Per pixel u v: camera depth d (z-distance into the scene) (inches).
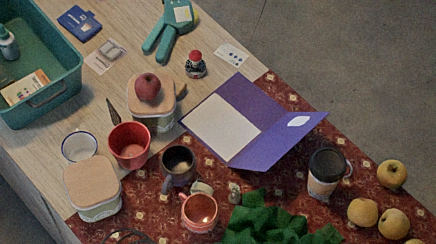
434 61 123.56
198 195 66.51
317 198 69.44
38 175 70.84
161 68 77.46
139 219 68.50
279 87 76.28
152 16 81.08
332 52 124.40
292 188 70.27
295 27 127.13
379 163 113.47
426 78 121.76
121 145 71.85
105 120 74.09
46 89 70.31
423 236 67.85
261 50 124.52
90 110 74.70
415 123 117.25
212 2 129.90
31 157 71.85
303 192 70.06
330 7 129.48
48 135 73.14
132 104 69.68
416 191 111.05
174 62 77.88
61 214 68.75
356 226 68.30
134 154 71.73
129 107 69.52
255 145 71.94
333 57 123.86
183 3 79.97
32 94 69.18
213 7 129.31
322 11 129.01
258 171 71.18
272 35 126.19
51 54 78.08
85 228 68.00
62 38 72.75
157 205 69.25
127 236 67.44
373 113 118.16
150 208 69.08
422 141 115.55
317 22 127.73
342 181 70.70
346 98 119.61
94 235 67.65
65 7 81.64
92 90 75.96
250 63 77.88
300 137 66.98
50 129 73.50
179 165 70.20
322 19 128.08
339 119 117.53
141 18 80.92
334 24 127.52
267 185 70.41
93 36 79.59
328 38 125.94
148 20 80.79
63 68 77.16
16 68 77.13
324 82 121.21
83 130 73.47
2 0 77.75
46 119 74.11
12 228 107.48
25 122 72.74
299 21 127.82
